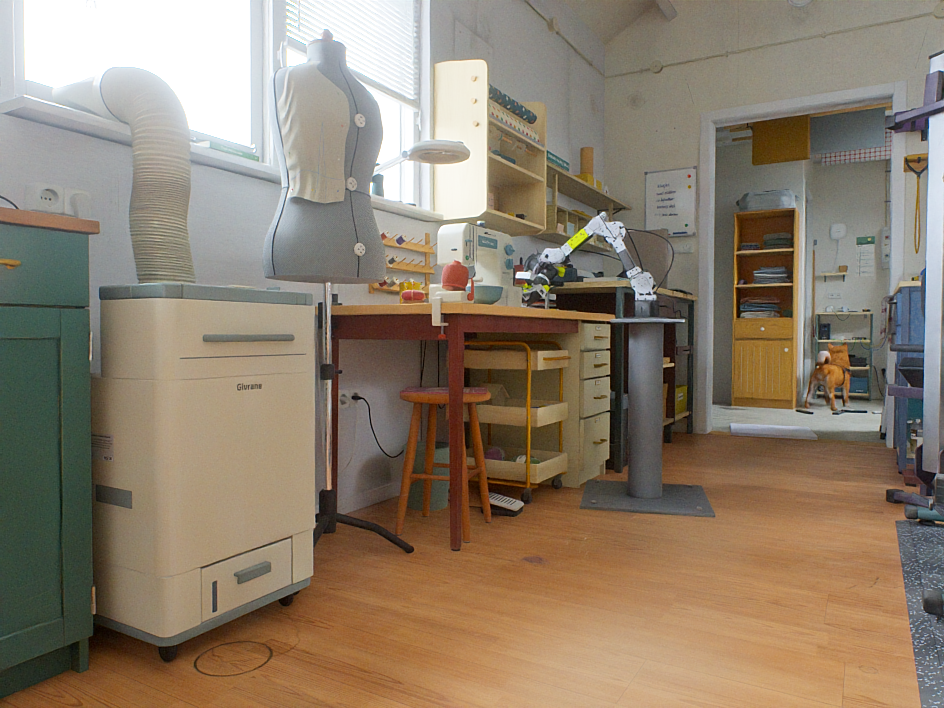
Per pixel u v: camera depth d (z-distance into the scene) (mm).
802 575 1835
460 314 2013
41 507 1218
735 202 6433
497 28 3391
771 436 4277
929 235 2431
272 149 2201
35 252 1195
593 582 1778
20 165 1502
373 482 2594
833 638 1454
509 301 2564
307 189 1768
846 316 6996
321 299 2333
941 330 2391
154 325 1278
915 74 3833
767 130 5274
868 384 6909
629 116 4669
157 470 1284
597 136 4648
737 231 6204
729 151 6451
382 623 1523
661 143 4562
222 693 1225
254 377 1453
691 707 1183
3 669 1161
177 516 1297
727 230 6474
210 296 1357
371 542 2113
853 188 6942
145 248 1526
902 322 3160
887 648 1409
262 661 1345
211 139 2053
